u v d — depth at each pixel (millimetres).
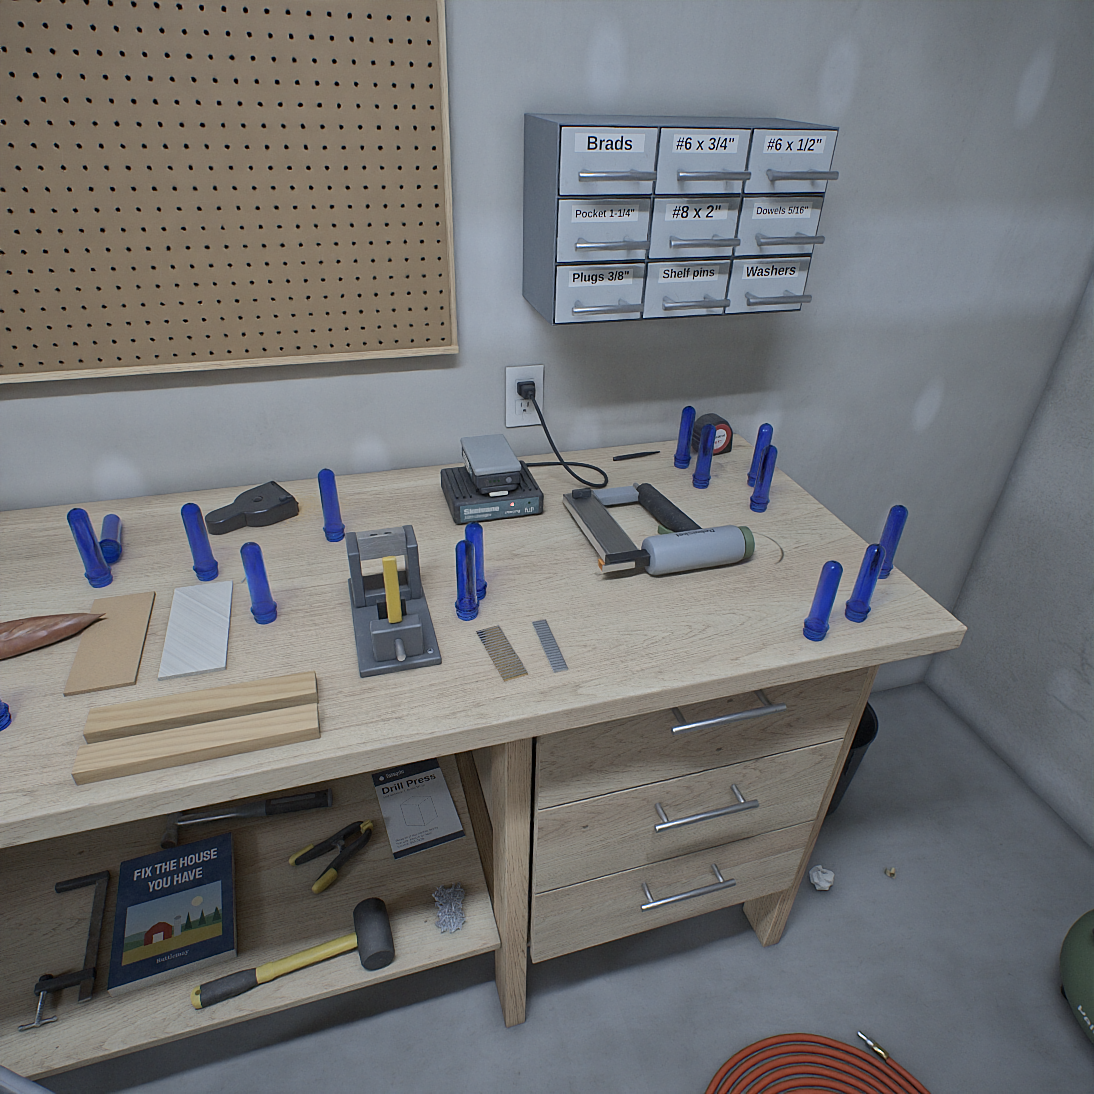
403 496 1277
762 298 1151
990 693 2011
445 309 1206
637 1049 1386
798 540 1202
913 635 1009
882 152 1311
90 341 1080
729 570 1124
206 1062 1344
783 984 1493
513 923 1219
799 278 1198
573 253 1069
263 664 919
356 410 1280
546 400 1377
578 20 1069
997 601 1949
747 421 1538
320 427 1278
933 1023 1442
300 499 1256
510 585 1073
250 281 1125
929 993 1488
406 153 1071
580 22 1071
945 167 1362
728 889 1331
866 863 1727
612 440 1466
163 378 1162
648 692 903
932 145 1332
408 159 1076
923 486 1796
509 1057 1368
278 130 1011
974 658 2048
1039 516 1797
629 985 1481
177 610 991
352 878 1386
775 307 1213
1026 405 1752
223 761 793
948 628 1025
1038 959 1553
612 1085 1336
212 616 983
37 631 916
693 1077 1351
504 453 1212
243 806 1481
